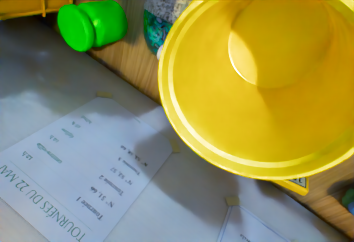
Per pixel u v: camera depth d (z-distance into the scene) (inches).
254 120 10.81
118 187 12.79
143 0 14.75
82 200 11.59
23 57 17.19
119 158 14.13
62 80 17.04
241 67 13.69
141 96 19.21
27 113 13.97
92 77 18.55
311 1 10.32
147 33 14.48
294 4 10.70
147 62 17.44
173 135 17.40
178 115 8.95
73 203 11.34
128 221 11.77
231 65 13.79
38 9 15.43
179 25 6.35
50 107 14.92
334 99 7.81
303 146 7.71
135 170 13.94
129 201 12.46
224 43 12.71
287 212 16.30
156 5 12.81
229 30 12.65
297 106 10.28
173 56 7.66
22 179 11.23
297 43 11.51
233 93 12.42
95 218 11.23
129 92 18.98
